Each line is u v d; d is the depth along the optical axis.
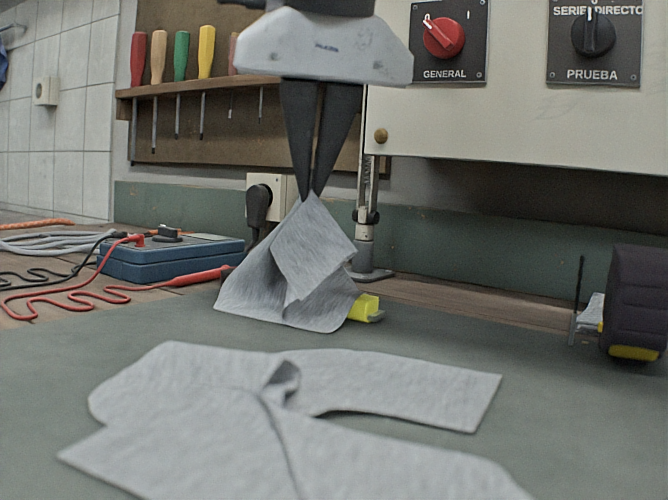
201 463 0.219
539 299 0.612
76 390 0.284
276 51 0.361
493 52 0.512
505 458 0.243
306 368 0.342
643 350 0.354
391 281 0.667
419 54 0.553
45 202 1.296
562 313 0.549
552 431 0.272
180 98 0.955
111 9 1.076
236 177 0.914
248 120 0.866
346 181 0.791
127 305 0.479
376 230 0.749
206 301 0.502
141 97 0.972
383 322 0.470
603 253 0.584
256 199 0.784
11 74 1.379
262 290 0.492
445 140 0.552
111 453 0.219
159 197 1.005
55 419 0.248
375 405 0.292
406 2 0.558
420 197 0.728
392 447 0.237
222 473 0.213
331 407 0.281
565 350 0.413
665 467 0.231
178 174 0.998
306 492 0.202
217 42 0.892
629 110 0.447
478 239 0.668
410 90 0.568
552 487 0.218
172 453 0.225
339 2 0.336
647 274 0.338
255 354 0.298
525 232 0.633
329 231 0.424
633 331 0.346
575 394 0.323
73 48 1.173
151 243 0.611
